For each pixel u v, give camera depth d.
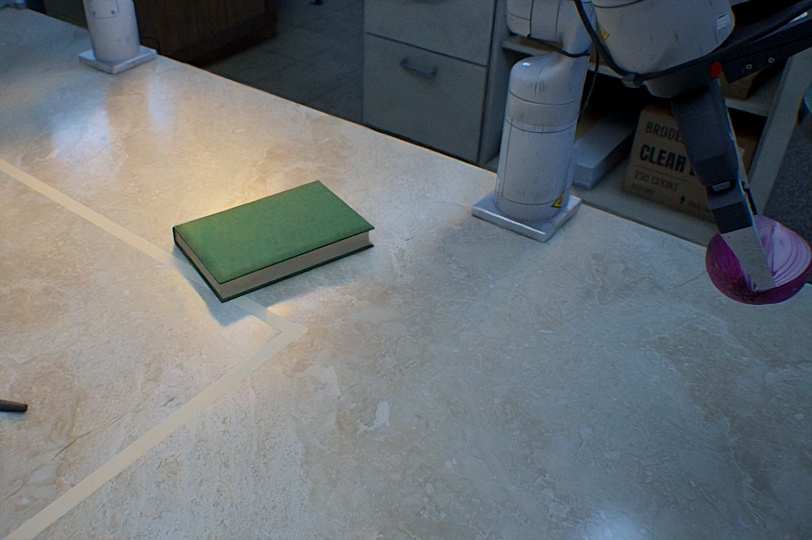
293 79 3.263
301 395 0.834
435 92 2.395
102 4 1.490
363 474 0.749
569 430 0.788
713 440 0.774
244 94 1.454
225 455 0.771
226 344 0.901
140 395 0.839
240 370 0.866
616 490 0.729
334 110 3.017
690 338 0.894
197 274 1.009
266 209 1.073
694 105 0.505
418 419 0.804
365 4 2.420
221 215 1.063
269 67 3.371
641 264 1.009
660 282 0.978
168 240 1.073
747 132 2.005
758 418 0.796
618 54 0.509
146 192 1.177
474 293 0.968
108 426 0.804
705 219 2.143
